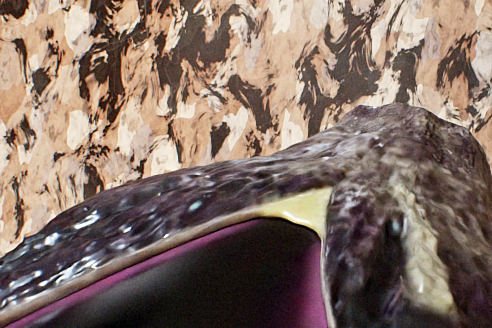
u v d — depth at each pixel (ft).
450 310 0.262
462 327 0.261
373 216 0.282
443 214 0.301
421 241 0.280
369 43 0.774
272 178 0.291
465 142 0.337
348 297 0.257
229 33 0.797
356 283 0.260
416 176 0.311
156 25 0.809
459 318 0.263
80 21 0.822
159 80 0.808
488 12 0.756
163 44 0.808
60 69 0.825
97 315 0.255
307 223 0.279
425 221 0.287
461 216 0.309
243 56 0.794
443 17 0.763
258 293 0.258
